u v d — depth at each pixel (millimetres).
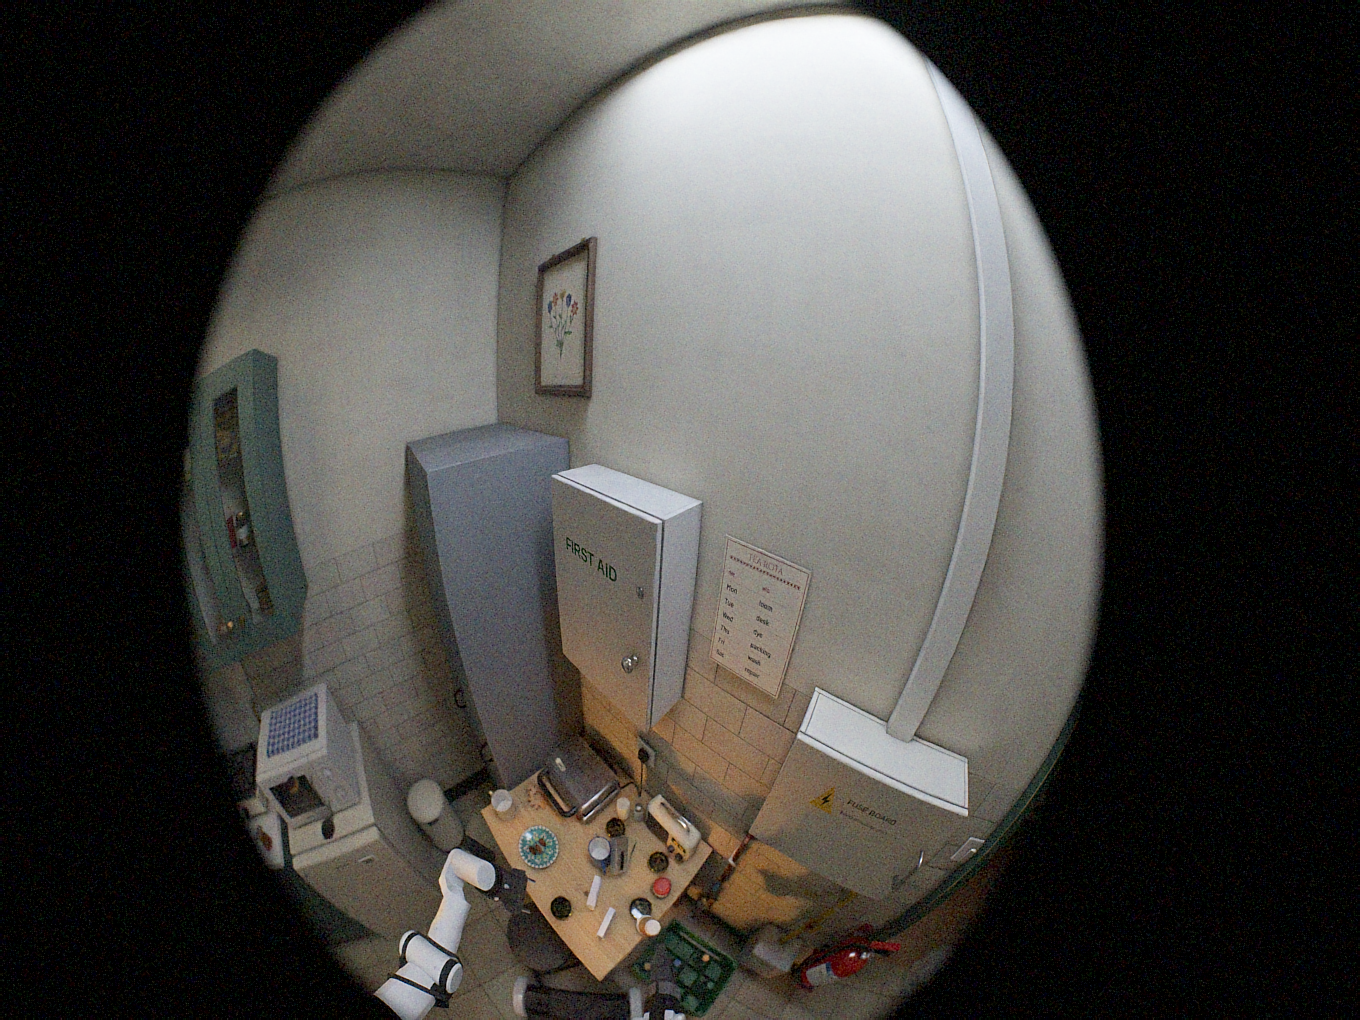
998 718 235
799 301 434
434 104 386
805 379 464
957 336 253
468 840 490
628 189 603
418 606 1192
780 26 195
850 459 437
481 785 1608
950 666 331
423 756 1269
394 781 1111
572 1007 525
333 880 337
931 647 341
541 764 1158
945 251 221
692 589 717
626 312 700
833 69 195
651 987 358
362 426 854
